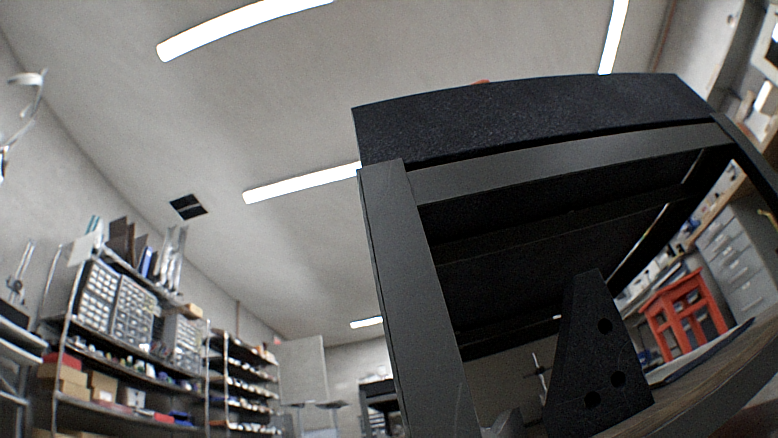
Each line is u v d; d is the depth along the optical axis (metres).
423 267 0.406
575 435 0.329
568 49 2.247
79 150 1.939
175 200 2.887
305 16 1.779
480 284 0.974
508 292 1.085
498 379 1.439
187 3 1.466
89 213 2.031
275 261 3.902
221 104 2.136
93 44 1.385
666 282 2.184
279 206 3.157
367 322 5.869
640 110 0.554
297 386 4.632
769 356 0.244
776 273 1.096
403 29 1.988
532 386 1.391
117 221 1.937
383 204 0.470
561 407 0.354
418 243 0.426
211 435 2.896
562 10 1.950
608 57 2.246
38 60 1.222
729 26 1.301
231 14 1.590
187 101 2.025
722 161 0.570
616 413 0.332
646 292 2.467
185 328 2.416
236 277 4.024
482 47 2.182
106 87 1.675
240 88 2.079
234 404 2.667
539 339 1.477
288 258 3.904
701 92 1.881
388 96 2.421
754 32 1.093
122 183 2.400
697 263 1.910
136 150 2.194
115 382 1.502
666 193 0.693
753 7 0.944
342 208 3.375
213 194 2.825
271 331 5.524
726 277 1.501
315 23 1.835
